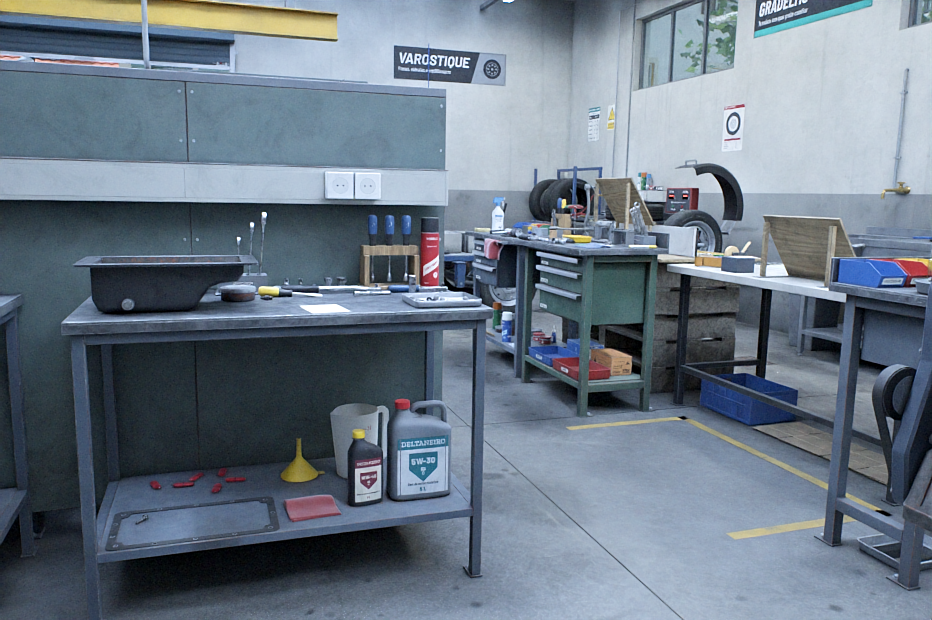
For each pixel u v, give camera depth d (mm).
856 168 5765
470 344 5807
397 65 9406
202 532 2049
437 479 2301
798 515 2767
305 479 2420
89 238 2325
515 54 9882
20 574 2242
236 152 2425
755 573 2331
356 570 2303
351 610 2083
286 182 2393
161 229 2387
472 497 2241
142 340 1874
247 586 2198
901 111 5349
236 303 2154
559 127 10234
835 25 5913
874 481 3118
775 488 3022
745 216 6972
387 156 2584
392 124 2573
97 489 2442
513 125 10018
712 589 2231
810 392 4547
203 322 1900
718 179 6843
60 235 2298
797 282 3359
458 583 2238
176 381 2471
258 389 2561
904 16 5378
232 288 2199
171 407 2478
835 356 5616
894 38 5413
